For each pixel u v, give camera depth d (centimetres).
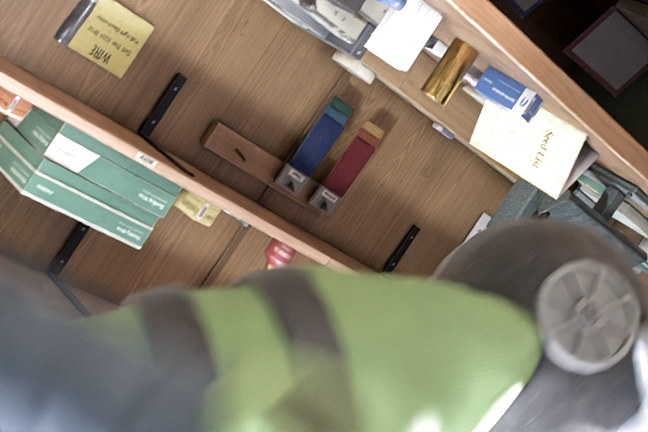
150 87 248.6
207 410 8.4
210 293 36.3
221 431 8.3
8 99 212.4
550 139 234.1
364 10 217.4
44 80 234.2
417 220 310.9
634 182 250.8
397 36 201.6
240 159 266.9
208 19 249.5
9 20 224.8
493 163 299.2
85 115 221.4
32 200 244.2
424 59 270.8
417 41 202.1
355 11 189.0
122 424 8.3
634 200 263.4
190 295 36.1
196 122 258.9
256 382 8.8
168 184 235.5
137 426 8.2
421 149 300.8
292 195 280.0
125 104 247.0
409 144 297.7
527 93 220.0
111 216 231.3
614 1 286.2
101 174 225.9
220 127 260.1
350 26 217.1
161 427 8.3
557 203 250.1
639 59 287.9
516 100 220.6
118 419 8.2
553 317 36.6
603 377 36.8
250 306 35.3
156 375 8.5
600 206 263.4
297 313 34.9
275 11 258.2
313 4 187.6
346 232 298.3
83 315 8.7
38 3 226.6
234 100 262.1
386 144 293.3
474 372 35.6
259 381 8.8
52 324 8.4
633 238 326.0
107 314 35.2
